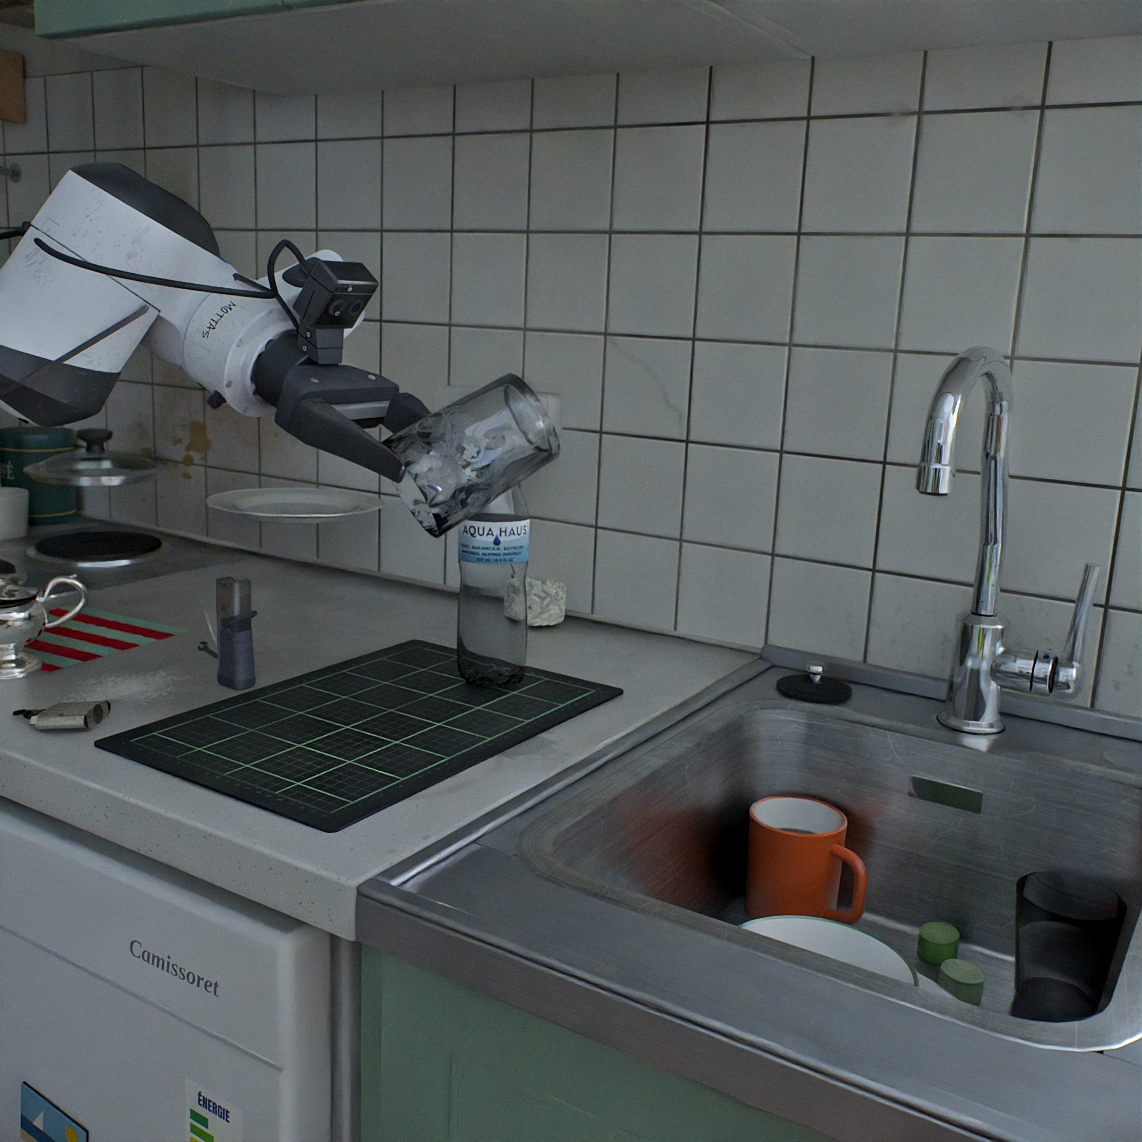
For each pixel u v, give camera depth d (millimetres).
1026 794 931
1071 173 954
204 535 1578
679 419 1176
